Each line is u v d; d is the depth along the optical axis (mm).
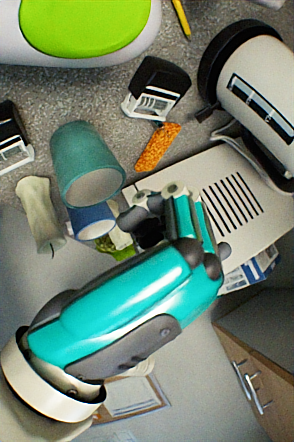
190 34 157
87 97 204
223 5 123
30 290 971
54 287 964
